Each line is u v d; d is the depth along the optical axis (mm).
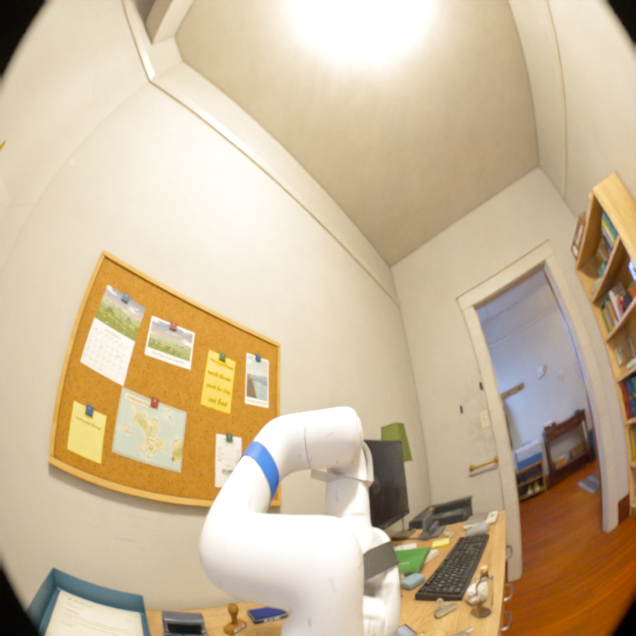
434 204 2085
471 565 425
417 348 2228
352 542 159
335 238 1755
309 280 1294
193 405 587
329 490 349
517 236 1688
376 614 196
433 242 2402
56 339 303
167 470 461
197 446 554
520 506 2227
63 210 348
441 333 2083
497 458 1392
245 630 308
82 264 402
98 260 438
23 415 168
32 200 229
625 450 500
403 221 2249
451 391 1861
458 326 1973
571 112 664
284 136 1552
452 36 925
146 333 531
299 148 1641
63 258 346
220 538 160
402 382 1901
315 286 1322
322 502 840
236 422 680
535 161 1529
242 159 1159
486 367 1669
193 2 661
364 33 1008
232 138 1118
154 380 515
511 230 1746
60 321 321
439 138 1569
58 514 176
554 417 2539
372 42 1054
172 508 439
